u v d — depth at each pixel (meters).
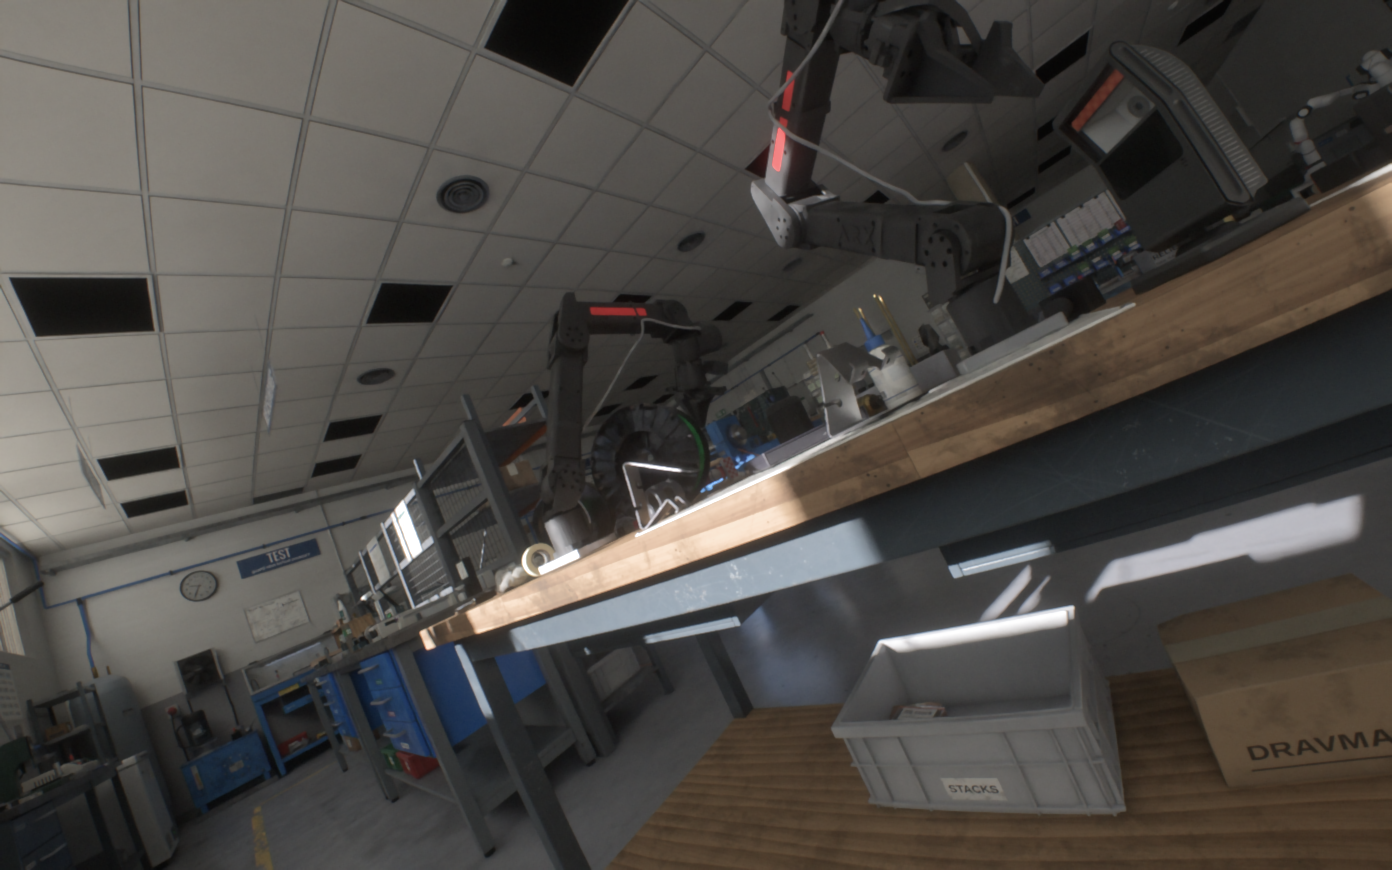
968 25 0.380
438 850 1.728
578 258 4.105
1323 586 0.557
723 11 2.448
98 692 3.727
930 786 0.722
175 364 2.882
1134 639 1.146
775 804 0.918
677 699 2.237
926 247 0.445
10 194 1.549
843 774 0.914
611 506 0.885
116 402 2.880
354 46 1.798
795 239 0.634
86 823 2.640
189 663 4.530
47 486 3.223
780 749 1.099
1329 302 0.170
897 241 0.491
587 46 2.302
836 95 3.542
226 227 2.234
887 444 0.299
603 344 6.233
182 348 2.794
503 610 0.676
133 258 2.091
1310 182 4.023
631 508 0.876
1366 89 3.568
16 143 1.428
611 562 0.495
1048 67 4.407
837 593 2.654
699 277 5.628
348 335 3.567
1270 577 1.069
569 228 3.658
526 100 2.443
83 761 2.517
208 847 2.933
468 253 3.377
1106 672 1.092
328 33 1.707
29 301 1.951
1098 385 0.228
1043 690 0.838
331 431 4.876
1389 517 1.003
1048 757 0.607
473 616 0.749
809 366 6.012
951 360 0.713
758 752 1.128
